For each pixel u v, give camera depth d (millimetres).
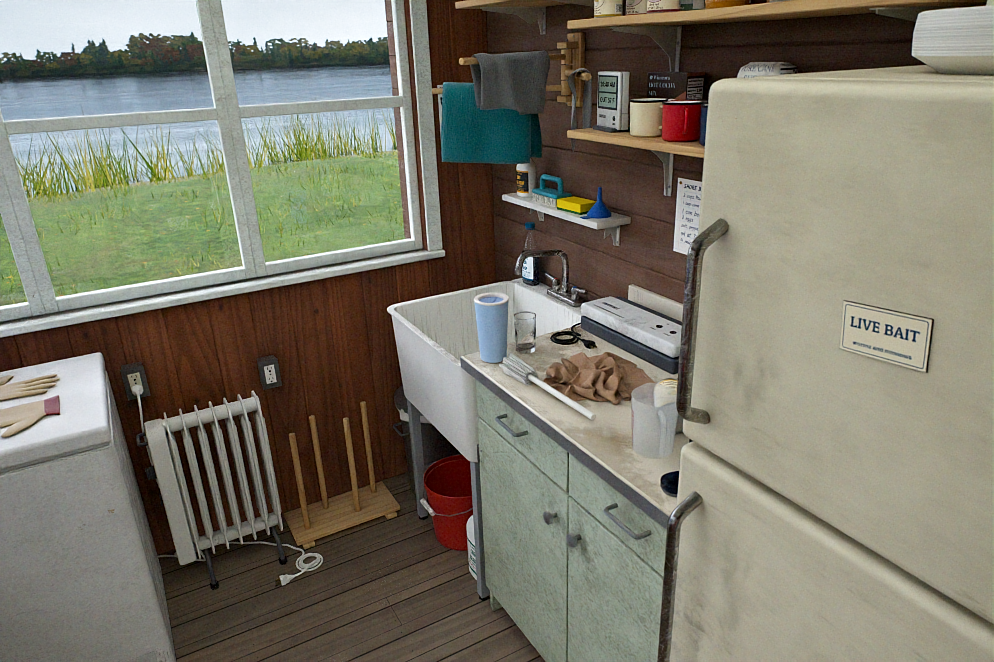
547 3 2011
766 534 823
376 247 2580
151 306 2182
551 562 1703
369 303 2594
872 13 1289
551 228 2403
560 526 1620
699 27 1650
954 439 601
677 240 1870
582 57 2040
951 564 628
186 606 2249
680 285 1899
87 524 1699
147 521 2261
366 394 2710
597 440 1424
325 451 2698
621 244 2085
